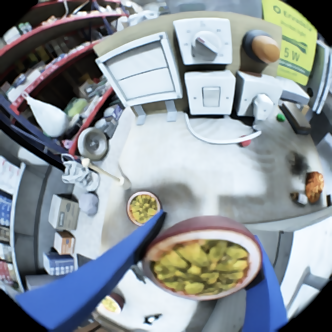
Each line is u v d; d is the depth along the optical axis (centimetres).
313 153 12.1
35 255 49.3
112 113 151.6
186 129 24.6
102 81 158.3
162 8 243.4
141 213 16.1
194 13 6.7
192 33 9.2
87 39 107.8
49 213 87.5
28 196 66.9
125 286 12.8
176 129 25.3
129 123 152.9
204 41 9.0
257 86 12.6
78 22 50.5
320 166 10.1
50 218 83.8
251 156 17.9
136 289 12.3
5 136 38.6
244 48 9.6
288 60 12.8
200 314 7.0
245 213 14.4
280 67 17.5
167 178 20.8
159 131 26.4
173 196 19.1
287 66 15.2
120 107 170.3
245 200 15.3
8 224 26.4
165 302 10.0
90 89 138.0
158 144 24.7
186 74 16.4
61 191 113.2
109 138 150.1
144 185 21.4
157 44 12.2
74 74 139.7
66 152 95.9
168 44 11.7
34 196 74.7
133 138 27.7
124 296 11.5
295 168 13.5
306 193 10.3
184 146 22.8
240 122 21.7
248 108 17.4
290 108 16.0
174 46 13.2
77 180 90.5
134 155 25.2
